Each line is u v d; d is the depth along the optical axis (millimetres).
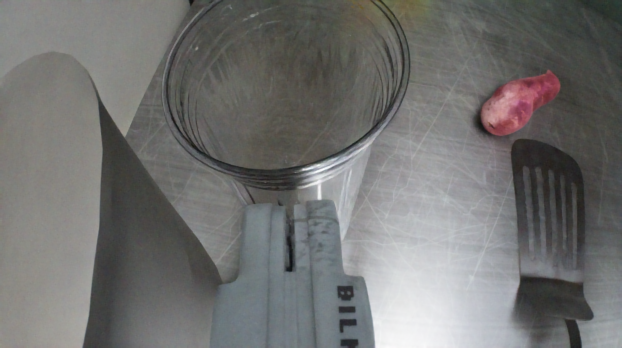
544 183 215
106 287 54
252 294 63
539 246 195
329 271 66
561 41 291
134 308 63
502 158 230
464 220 212
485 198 218
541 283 182
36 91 70
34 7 188
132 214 71
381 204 224
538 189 215
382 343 184
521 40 290
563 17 313
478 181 224
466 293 190
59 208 53
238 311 60
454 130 245
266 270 68
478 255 200
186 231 122
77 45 255
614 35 299
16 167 58
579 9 325
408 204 222
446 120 250
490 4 319
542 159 224
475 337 177
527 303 180
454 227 211
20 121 65
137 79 366
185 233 118
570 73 267
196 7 347
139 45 357
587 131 233
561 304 161
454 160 234
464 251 203
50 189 54
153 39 384
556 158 223
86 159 59
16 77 77
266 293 63
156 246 81
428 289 195
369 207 224
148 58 381
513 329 174
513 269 192
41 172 56
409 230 214
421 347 180
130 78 352
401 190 227
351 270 206
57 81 71
